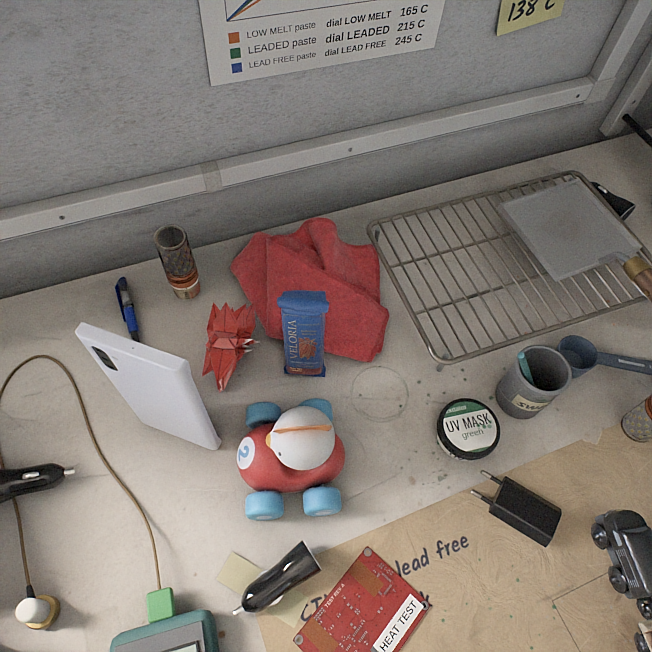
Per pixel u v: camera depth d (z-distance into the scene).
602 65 0.574
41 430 0.449
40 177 0.447
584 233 0.543
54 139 0.424
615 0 0.522
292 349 0.439
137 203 0.487
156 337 0.501
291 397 0.475
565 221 0.550
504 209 0.548
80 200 0.465
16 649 0.368
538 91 0.576
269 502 0.398
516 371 0.430
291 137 0.511
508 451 0.457
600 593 0.401
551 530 0.409
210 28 0.396
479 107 0.557
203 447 0.448
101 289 0.526
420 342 0.510
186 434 0.431
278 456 0.380
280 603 0.388
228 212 0.563
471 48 0.504
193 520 0.417
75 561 0.398
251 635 0.378
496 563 0.409
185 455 0.443
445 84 0.529
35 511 0.415
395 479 0.441
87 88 0.400
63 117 0.412
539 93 0.574
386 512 0.426
